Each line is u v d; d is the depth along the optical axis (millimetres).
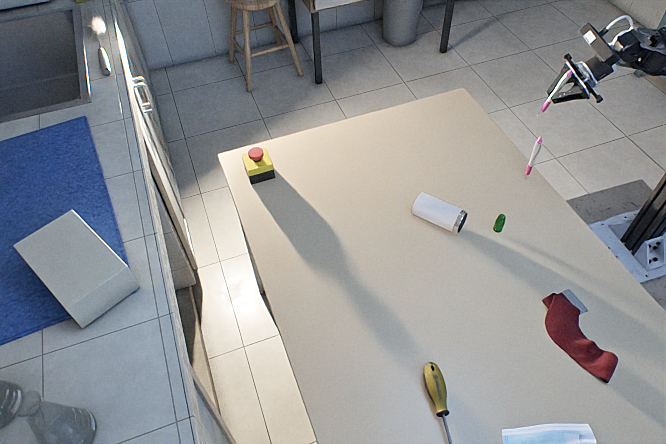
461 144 1455
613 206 1606
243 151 1460
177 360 887
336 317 1121
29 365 889
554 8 3245
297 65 2817
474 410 988
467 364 1046
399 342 1080
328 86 2804
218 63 2967
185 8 2752
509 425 969
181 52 2924
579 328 1088
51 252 947
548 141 2485
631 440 947
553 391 1007
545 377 1025
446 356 1058
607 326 1091
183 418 825
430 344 1076
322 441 960
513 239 1241
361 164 1415
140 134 1303
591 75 1214
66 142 1243
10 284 990
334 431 970
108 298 932
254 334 1883
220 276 2046
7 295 975
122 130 1271
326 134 1496
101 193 1134
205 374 1708
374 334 1093
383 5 2899
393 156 1431
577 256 1205
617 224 1505
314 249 1238
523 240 1238
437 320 1110
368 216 1298
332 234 1265
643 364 1037
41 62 1729
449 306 1131
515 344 1071
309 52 3013
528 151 2446
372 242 1246
